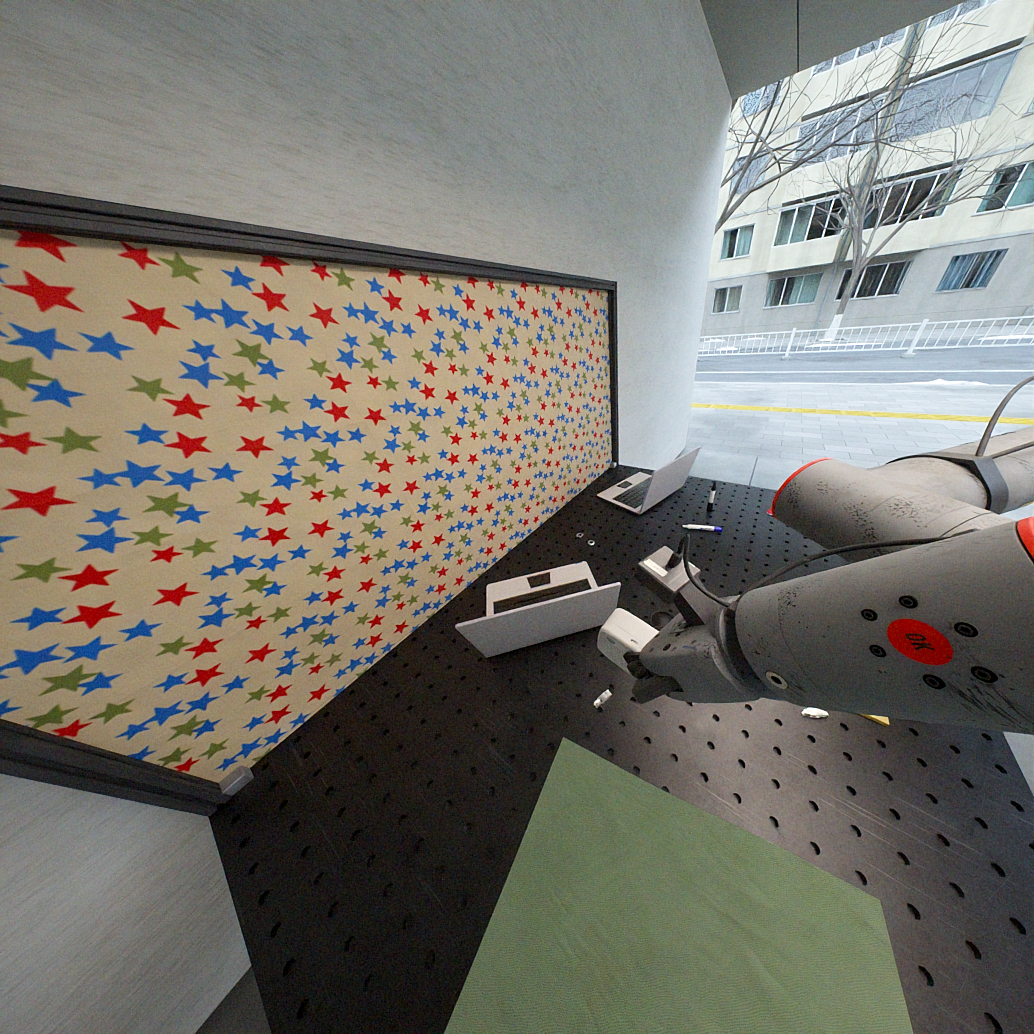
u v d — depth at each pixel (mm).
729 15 1446
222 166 423
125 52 349
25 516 319
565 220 1005
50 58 318
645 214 1436
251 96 428
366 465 588
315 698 617
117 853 503
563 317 977
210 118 406
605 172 1115
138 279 339
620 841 434
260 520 477
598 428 1378
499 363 802
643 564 261
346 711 622
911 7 1489
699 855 417
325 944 379
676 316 2163
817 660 147
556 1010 330
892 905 371
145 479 377
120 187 366
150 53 361
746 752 512
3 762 328
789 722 544
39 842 435
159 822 537
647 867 411
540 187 887
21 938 443
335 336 499
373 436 586
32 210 276
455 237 717
